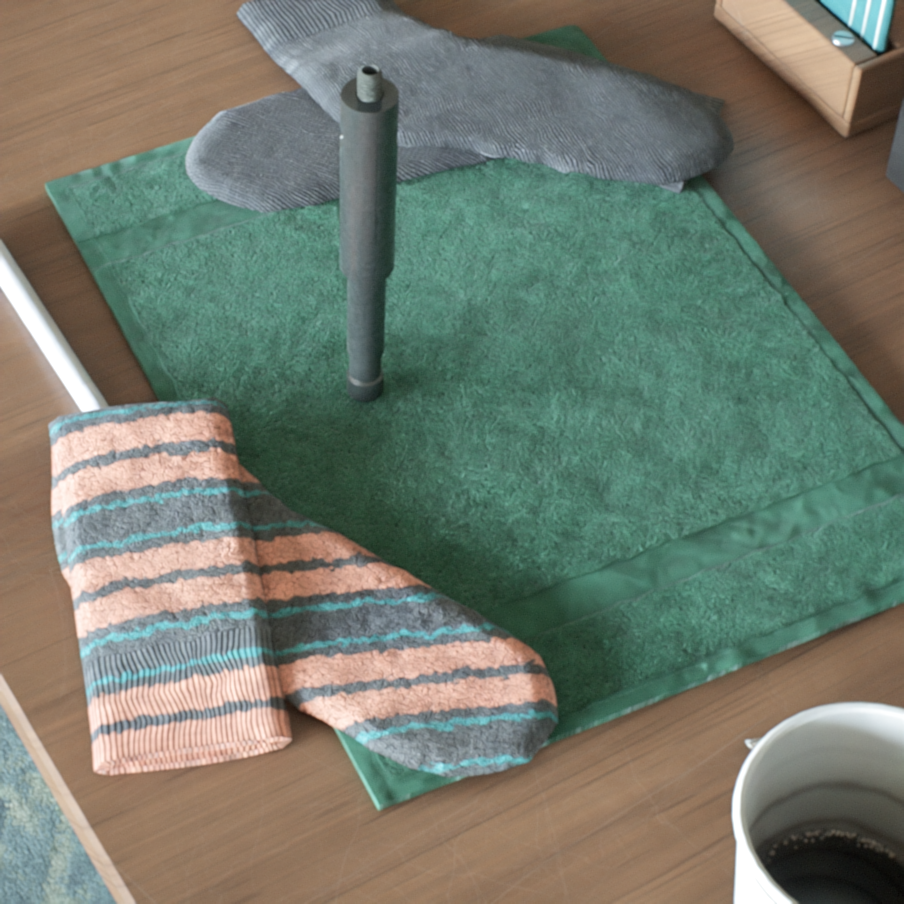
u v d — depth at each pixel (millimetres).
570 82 1080
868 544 910
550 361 977
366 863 810
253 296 1001
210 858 810
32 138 1076
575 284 1009
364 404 957
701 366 976
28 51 1121
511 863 811
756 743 842
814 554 906
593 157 1045
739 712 858
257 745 840
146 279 1007
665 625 881
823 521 918
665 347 984
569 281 1011
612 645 874
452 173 1058
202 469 910
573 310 998
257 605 868
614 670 866
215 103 1096
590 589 893
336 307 997
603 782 836
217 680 851
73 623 882
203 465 911
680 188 1046
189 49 1124
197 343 980
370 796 830
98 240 1023
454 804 828
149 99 1097
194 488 904
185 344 980
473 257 1020
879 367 984
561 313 997
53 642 875
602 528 914
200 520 895
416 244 1025
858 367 983
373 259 889
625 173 1042
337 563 890
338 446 942
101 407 946
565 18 1146
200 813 823
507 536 911
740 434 950
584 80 1081
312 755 842
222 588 874
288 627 869
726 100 1105
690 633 878
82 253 1019
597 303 1001
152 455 911
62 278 1012
